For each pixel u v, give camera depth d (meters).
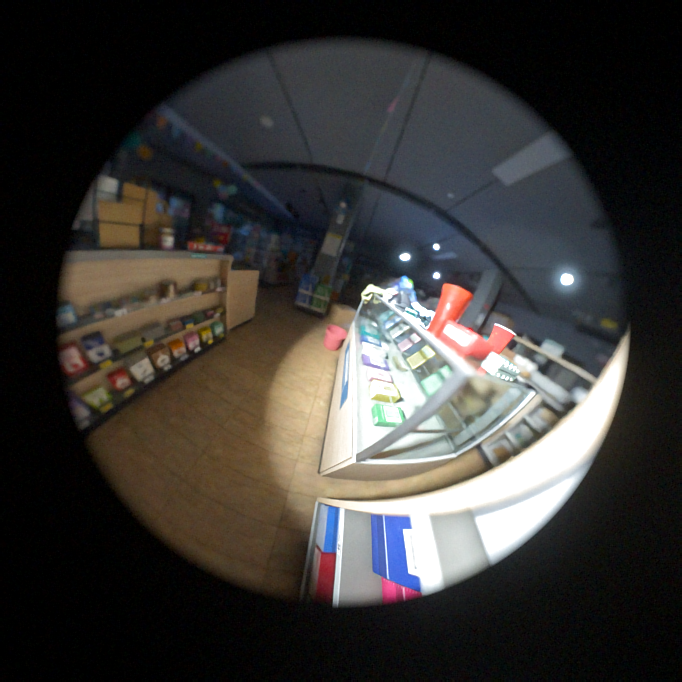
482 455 0.570
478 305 2.547
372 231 4.064
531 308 2.123
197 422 0.402
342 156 1.203
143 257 0.217
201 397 0.531
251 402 0.699
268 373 0.991
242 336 1.250
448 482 0.426
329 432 0.582
